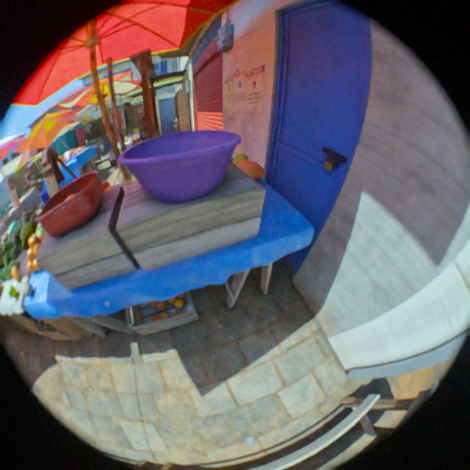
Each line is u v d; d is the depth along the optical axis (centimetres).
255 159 127.3
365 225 52.6
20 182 281.5
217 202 39.4
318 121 61.8
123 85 141.7
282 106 78.7
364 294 56.5
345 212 62.0
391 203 37.9
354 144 47.2
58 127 157.8
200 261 49.2
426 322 19.5
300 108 68.0
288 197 110.9
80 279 35.0
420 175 22.5
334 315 79.1
